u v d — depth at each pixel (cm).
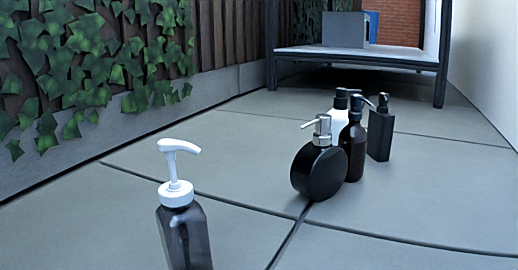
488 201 53.3
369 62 136.3
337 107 71.9
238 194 61.4
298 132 98.2
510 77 87.6
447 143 86.5
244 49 151.8
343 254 43.4
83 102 71.6
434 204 54.7
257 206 57.2
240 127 103.8
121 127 87.6
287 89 168.9
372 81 199.3
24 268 35.8
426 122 107.7
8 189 54.8
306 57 150.2
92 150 78.3
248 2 146.8
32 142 60.5
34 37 55.1
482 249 40.1
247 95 154.3
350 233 48.3
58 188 61.4
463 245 41.9
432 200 56.2
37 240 43.0
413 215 51.8
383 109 72.7
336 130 72.0
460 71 175.3
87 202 56.6
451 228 46.7
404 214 52.4
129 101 87.0
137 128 93.9
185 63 108.8
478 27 131.6
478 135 92.7
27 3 51.2
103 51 74.9
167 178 68.0
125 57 82.5
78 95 69.8
